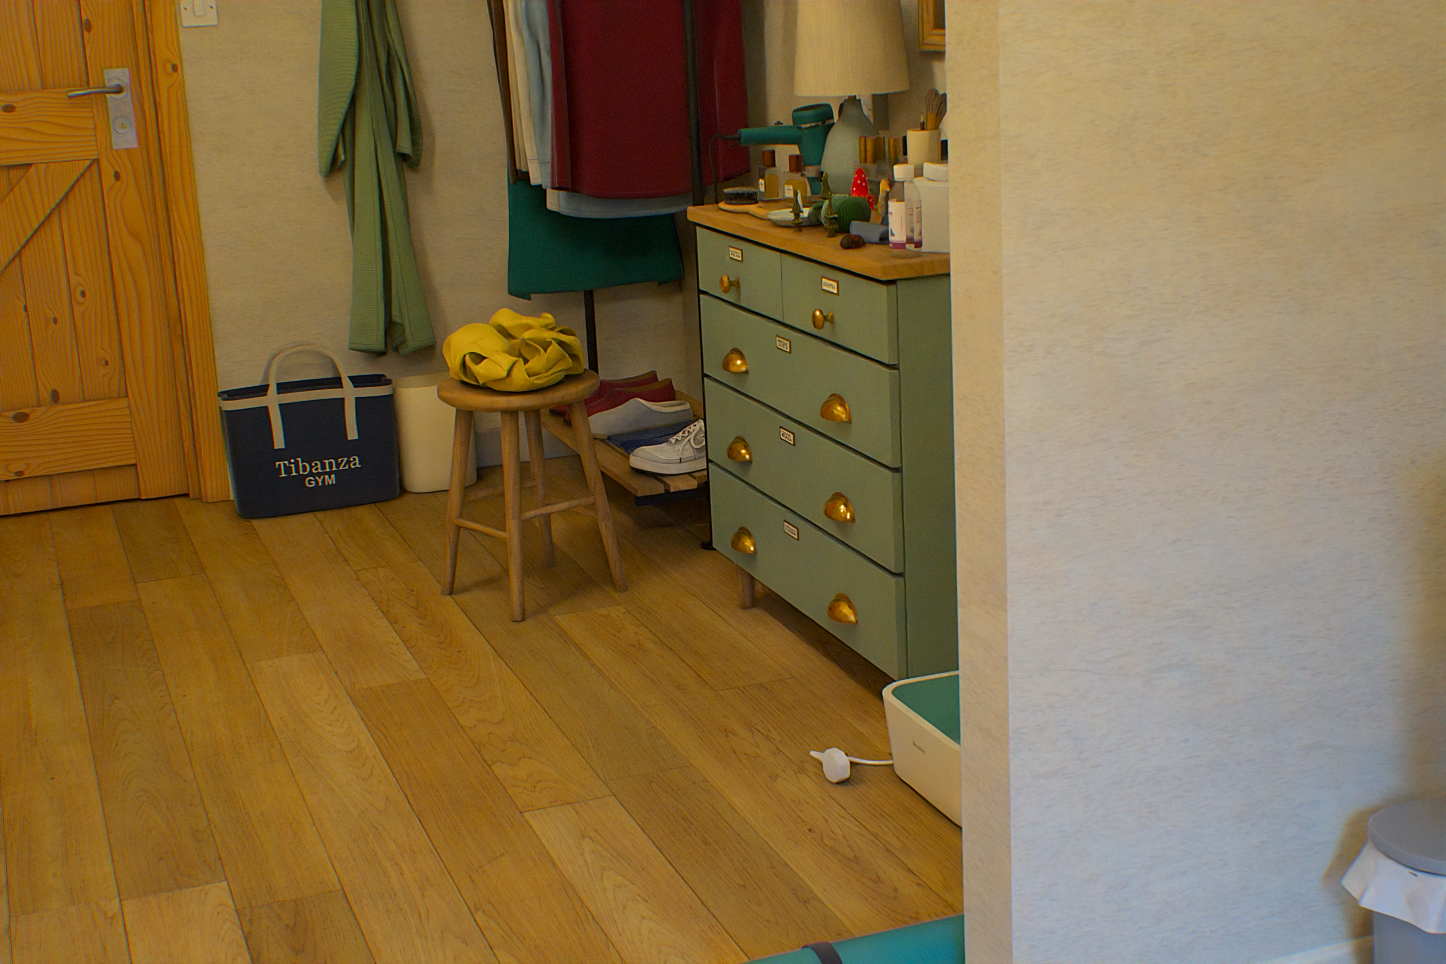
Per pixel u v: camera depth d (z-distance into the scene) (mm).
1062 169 2082
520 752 3407
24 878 3022
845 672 3704
